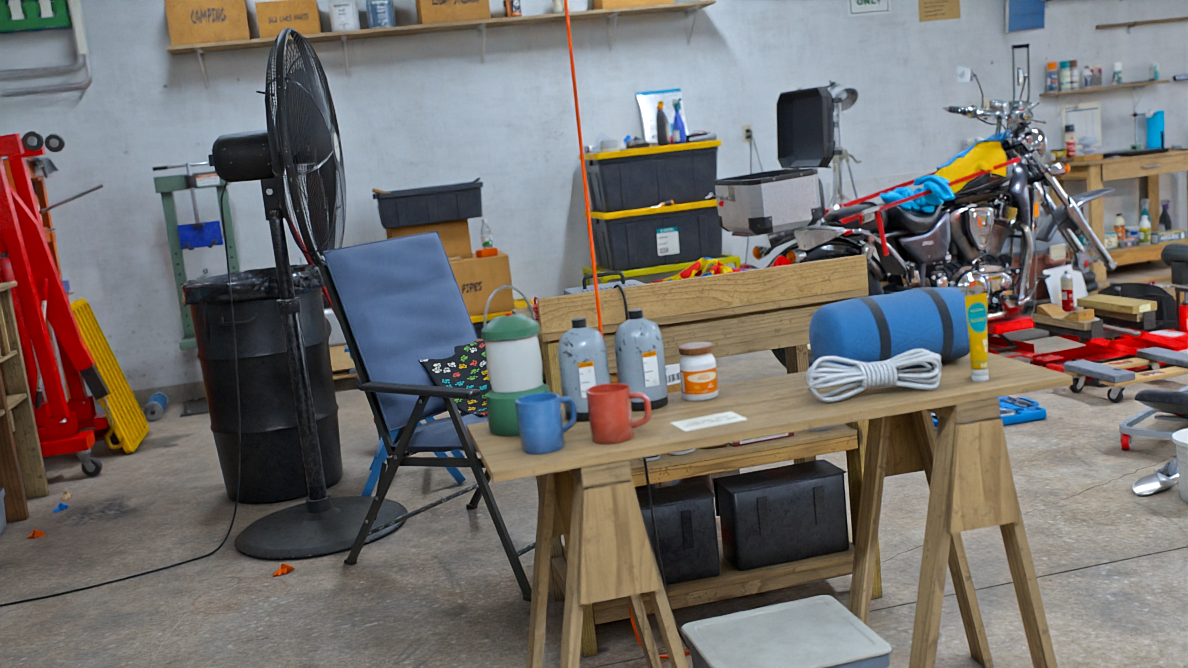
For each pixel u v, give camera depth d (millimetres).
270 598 3508
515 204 7093
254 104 6677
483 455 2082
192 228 6446
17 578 3949
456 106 6932
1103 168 7377
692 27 7067
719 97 7284
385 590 3471
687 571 2948
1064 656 2619
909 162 7632
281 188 3811
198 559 3943
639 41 7122
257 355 4394
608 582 2038
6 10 6205
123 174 6574
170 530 4308
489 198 7053
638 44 7123
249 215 6757
